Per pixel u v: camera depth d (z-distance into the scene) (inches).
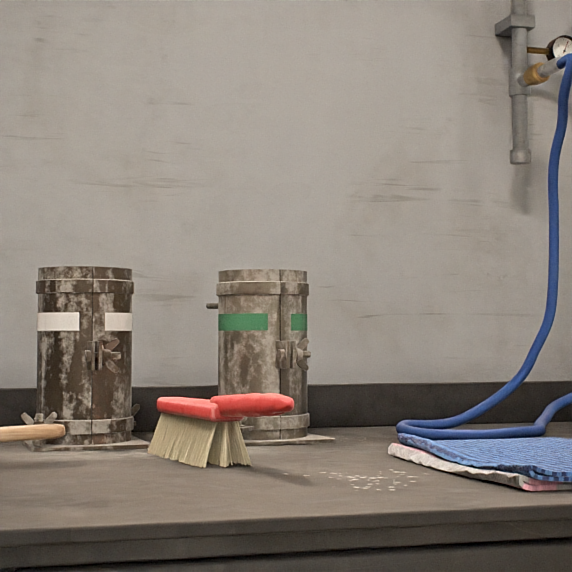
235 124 59.12
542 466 35.42
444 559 31.71
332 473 38.38
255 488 34.76
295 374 49.74
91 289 47.07
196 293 58.08
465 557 31.89
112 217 57.10
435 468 39.97
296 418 49.54
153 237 57.62
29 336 55.68
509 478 34.24
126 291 48.25
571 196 64.33
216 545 30.04
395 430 56.07
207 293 58.24
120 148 57.40
